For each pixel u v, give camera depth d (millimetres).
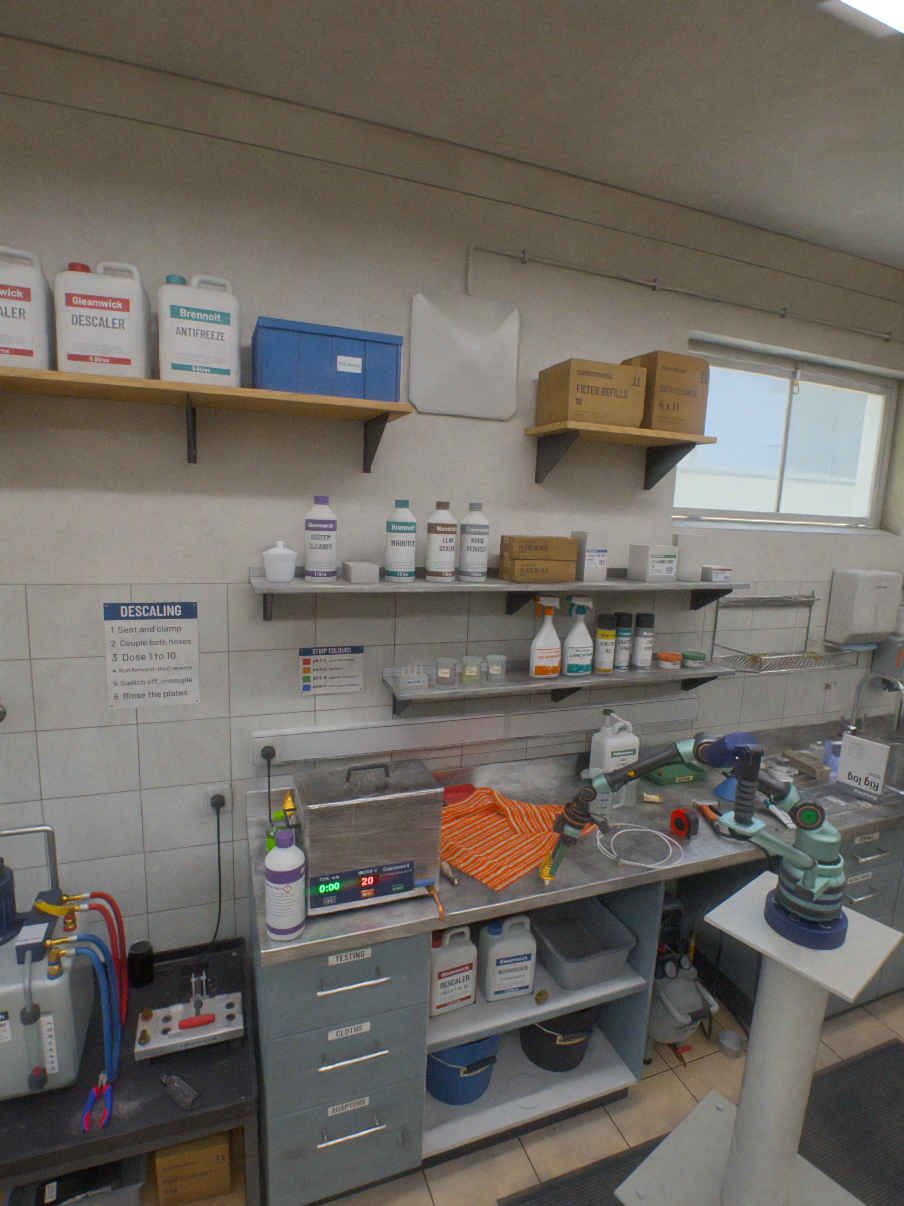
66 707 1658
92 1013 1631
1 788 1633
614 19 1226
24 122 1416
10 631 1581
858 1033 2205
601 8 1200
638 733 2379
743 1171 1533
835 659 2473
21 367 1341
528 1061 1917
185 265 1588
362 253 1737
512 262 1896
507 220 1868
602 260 2001
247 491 1737
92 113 1460
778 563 2499
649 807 2049
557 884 1603
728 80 1385
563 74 1398
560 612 2162
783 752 2490
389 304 1787
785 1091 1451
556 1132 1816
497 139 1668
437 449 1912
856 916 1493
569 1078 1862
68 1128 1319
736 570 2425
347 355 1543
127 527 1644
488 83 1441
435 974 1634
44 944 1398
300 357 1503
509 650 2115
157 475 1649
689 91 1432
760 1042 1484
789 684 2631
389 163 1705
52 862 1550
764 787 1416
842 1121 1863
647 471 2195
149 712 1736
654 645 2335
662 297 2103
